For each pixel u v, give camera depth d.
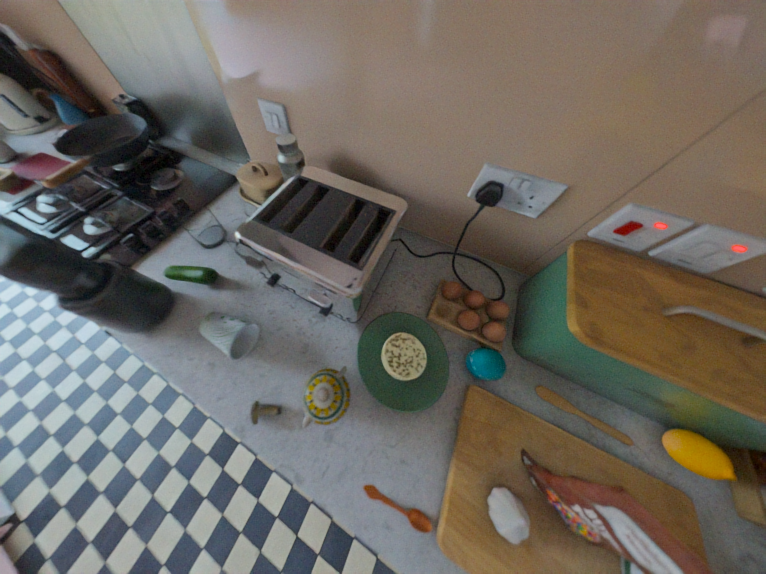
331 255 0.419
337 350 0.507
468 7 0.306
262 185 0.682
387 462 0.403
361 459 0.406
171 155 0.908
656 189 0.353
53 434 1.132
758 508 0.351
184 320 0.546
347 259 0.431
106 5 0.613
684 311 0.343
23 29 0.911
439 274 0.612
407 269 0.621
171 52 0.627
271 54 0.490
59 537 0.944
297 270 0.413
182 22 0.539
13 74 1.088
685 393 0.330
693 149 0.305
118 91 0.917
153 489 1.021
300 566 0.899
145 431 1.136
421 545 0.350
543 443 0.401
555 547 0.336
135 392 1.229
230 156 0.883
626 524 0.257
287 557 0.912
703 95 0.270
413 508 0.372
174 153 0.915
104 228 0.693
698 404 0.335
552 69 0.312
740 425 0.326
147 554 0.918
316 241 0.437
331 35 0.409
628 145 0.332
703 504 0.373
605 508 0.266
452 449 0.413
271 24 0.444
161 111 0.879
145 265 0.633
